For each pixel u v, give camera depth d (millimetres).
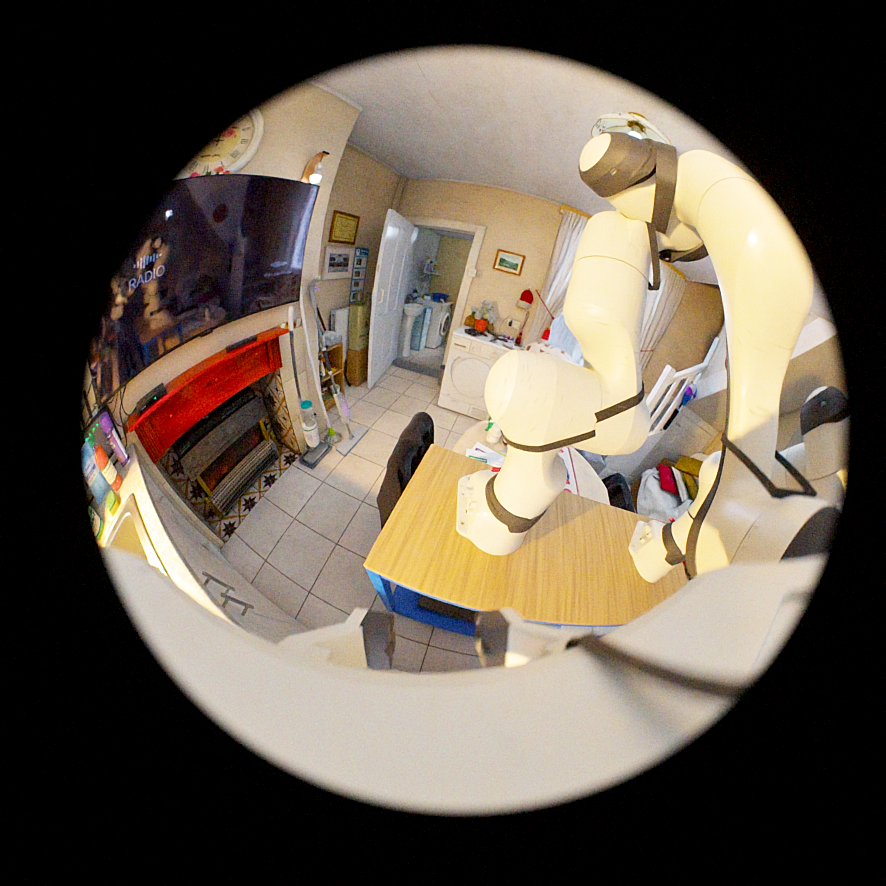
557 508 566
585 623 322
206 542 609
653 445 1914
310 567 954
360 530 1247
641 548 453
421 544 411
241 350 659
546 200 1491
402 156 1000
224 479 914
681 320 1757
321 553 1045
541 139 552
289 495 1239
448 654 803
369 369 2309
